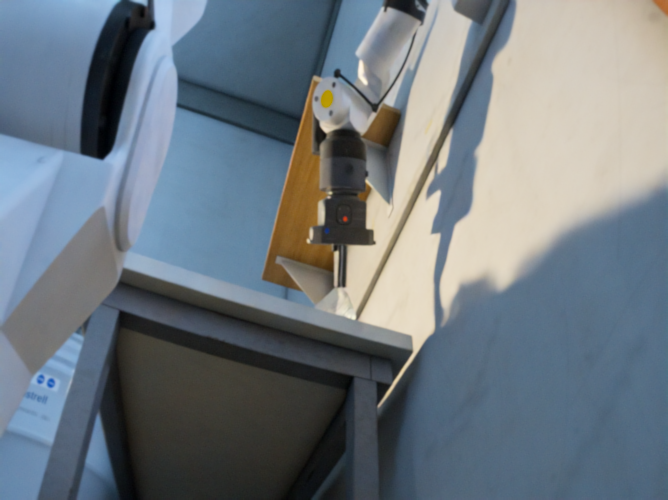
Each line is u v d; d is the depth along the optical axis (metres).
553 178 0.494
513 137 0.593
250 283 2.502
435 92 0.907
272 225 2.786
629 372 0.340
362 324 0.732
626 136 0.387
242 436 0.955
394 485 0.753
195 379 0.816
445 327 0.693
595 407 0.370
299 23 2.950
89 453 1.288
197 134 2.989
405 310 0.862
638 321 0.341
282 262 1.420
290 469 1.059
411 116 1.028
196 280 0.668
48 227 0.247
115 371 0.783
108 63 0.289
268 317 0.692
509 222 0.571
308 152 1.178
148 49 0.316
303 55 3.093
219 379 0.811
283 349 0.693
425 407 0.704
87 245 0.269
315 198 1.272
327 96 0.779
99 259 0.290
